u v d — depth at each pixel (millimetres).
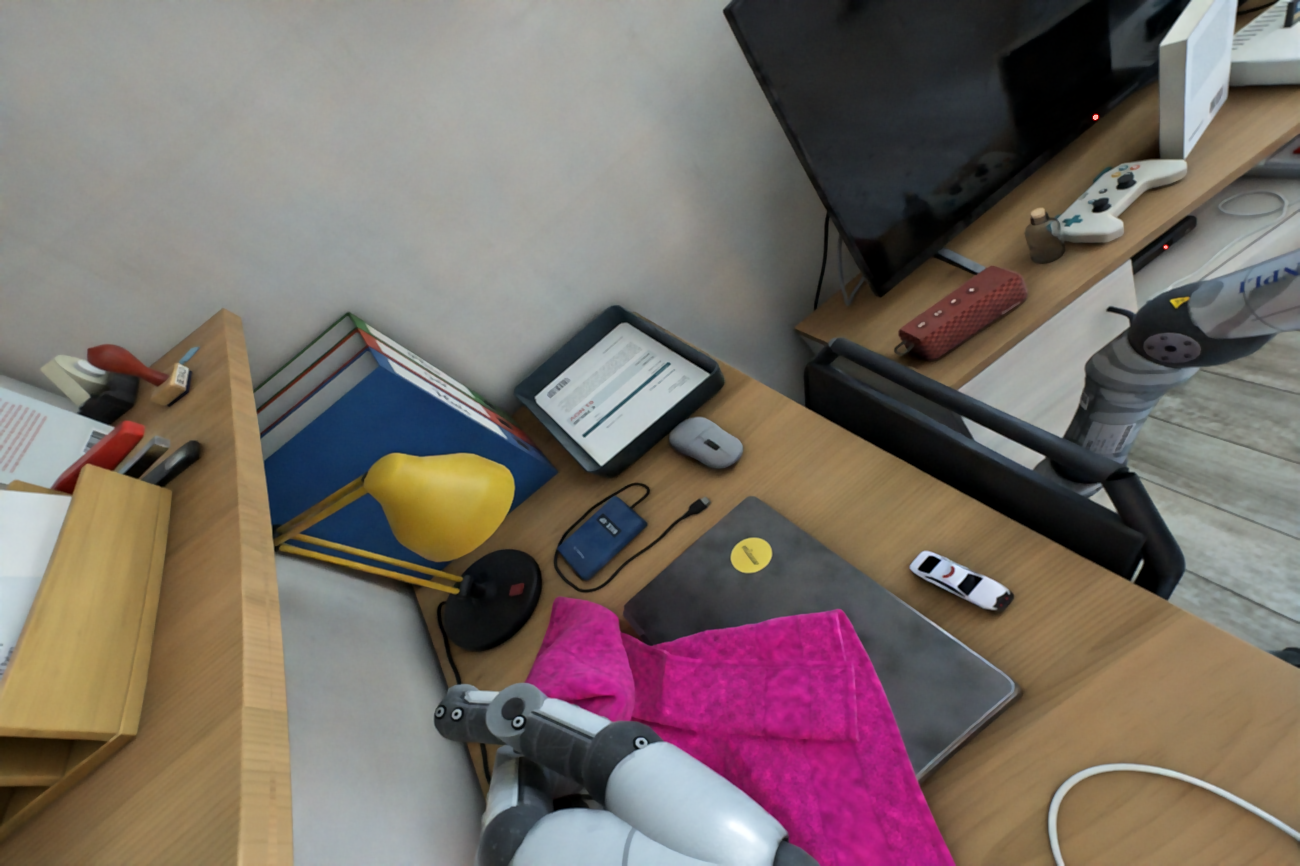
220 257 858
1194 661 489
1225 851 438
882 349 1100
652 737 146
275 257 881
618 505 854
